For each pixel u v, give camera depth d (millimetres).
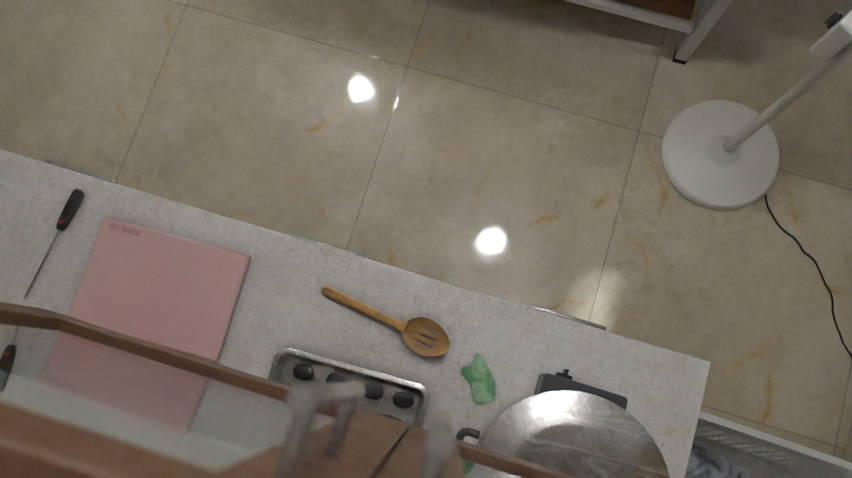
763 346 2118
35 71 2328
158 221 1347
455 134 2262
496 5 2345
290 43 2331
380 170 2243
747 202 2177
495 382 1279
